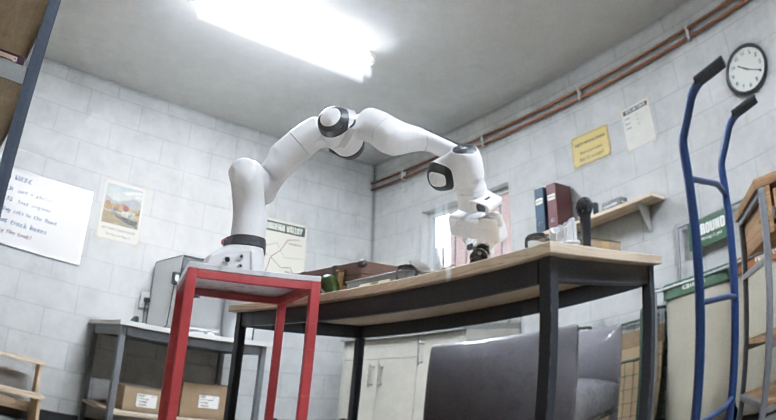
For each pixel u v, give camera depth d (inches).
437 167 60.98
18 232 140.77
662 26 117.34
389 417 119.51
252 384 146.85
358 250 185.52
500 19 128.47
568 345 64.40
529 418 61.94
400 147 67.69
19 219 142.61
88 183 156.99
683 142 38.87
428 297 55.29
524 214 137.89
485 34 133.94
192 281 59.82
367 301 63.35
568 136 134.73
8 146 58.27
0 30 87.45
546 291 42.45
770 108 81.08
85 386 125.23
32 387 118.08
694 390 26.25
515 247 135.70
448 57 143.82
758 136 82.04
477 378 73.05
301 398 53.31
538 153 142.08
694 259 33.03
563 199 123.61
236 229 70.59
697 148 96.89
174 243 159.55
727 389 54.06
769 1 88.07
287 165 74.04
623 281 48.19
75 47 161.82
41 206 147.13
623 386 83.38
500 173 151.94
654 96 113.51
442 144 66.08
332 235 184.01
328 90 164.18
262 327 86.61
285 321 75.62
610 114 124.48
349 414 84.74
